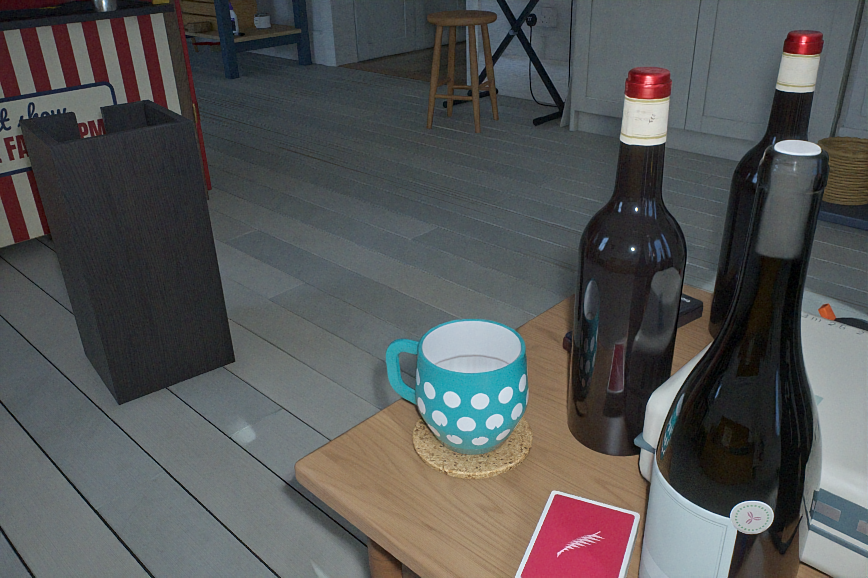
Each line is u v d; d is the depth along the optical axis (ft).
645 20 8.787
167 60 7.227
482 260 6.421
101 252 4.237
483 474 1.856
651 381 1.817
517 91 12.002
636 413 1.851
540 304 5.672
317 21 15.059
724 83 8.384
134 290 4.435
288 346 5.215
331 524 3.669
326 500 1.873
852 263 6.165
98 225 4.175
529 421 2.069
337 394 4.672
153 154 4.230
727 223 2.268
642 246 1.664
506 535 1.692
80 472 4.071
